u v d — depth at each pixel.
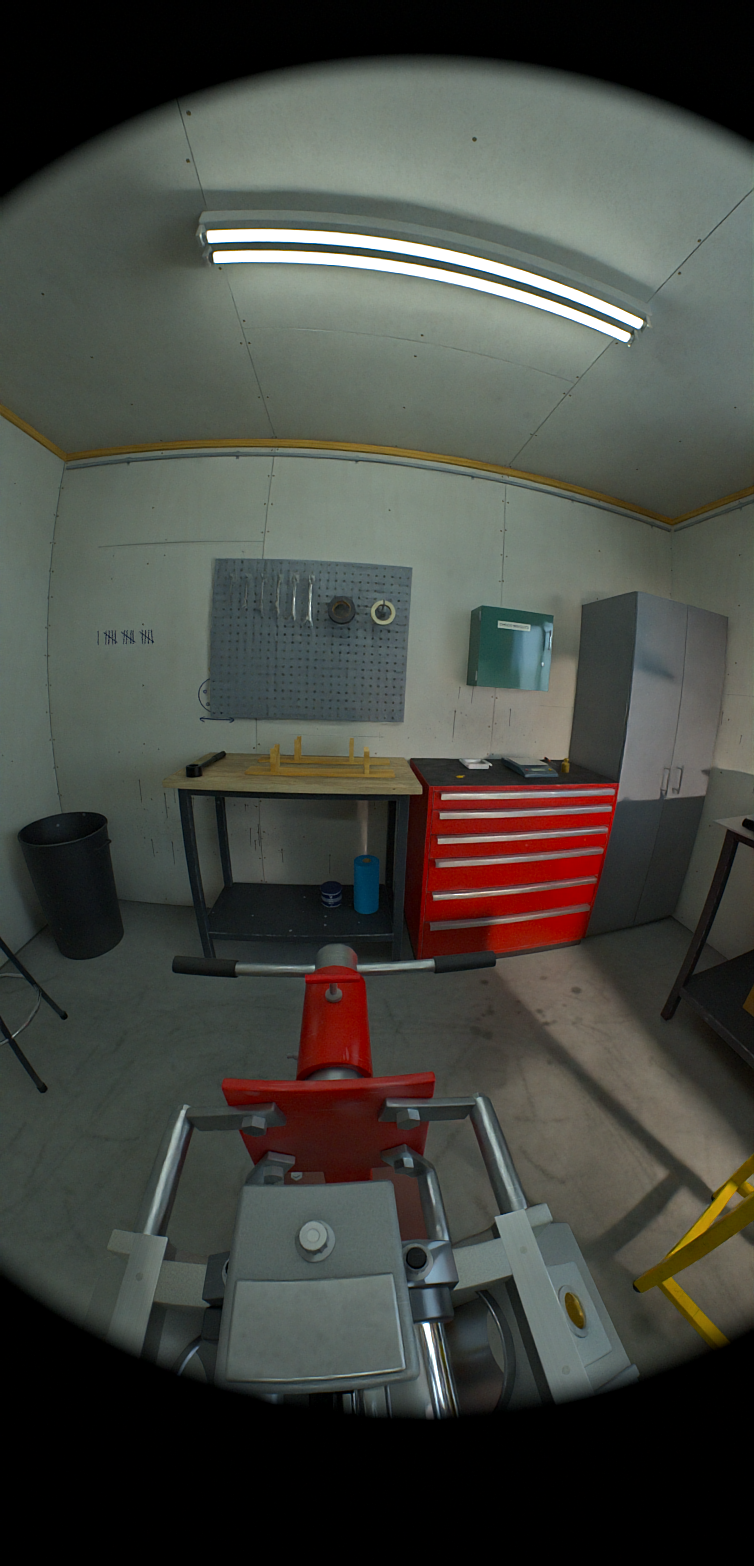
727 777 1.612
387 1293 0.073
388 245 0.509
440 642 1.784
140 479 1.372
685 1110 0.773
